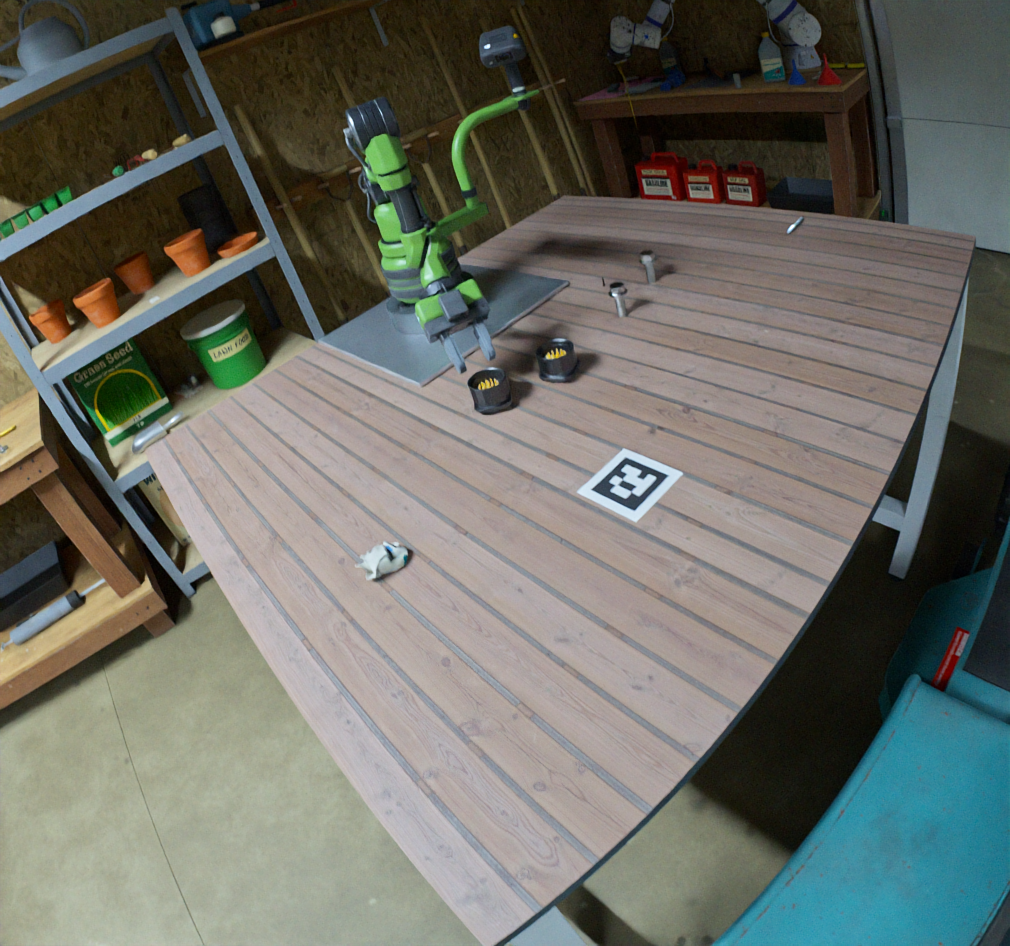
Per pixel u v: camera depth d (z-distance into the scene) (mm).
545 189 3108
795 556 454
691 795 924
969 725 396
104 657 1947
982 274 1686
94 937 985
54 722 1719
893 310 647
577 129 3133
